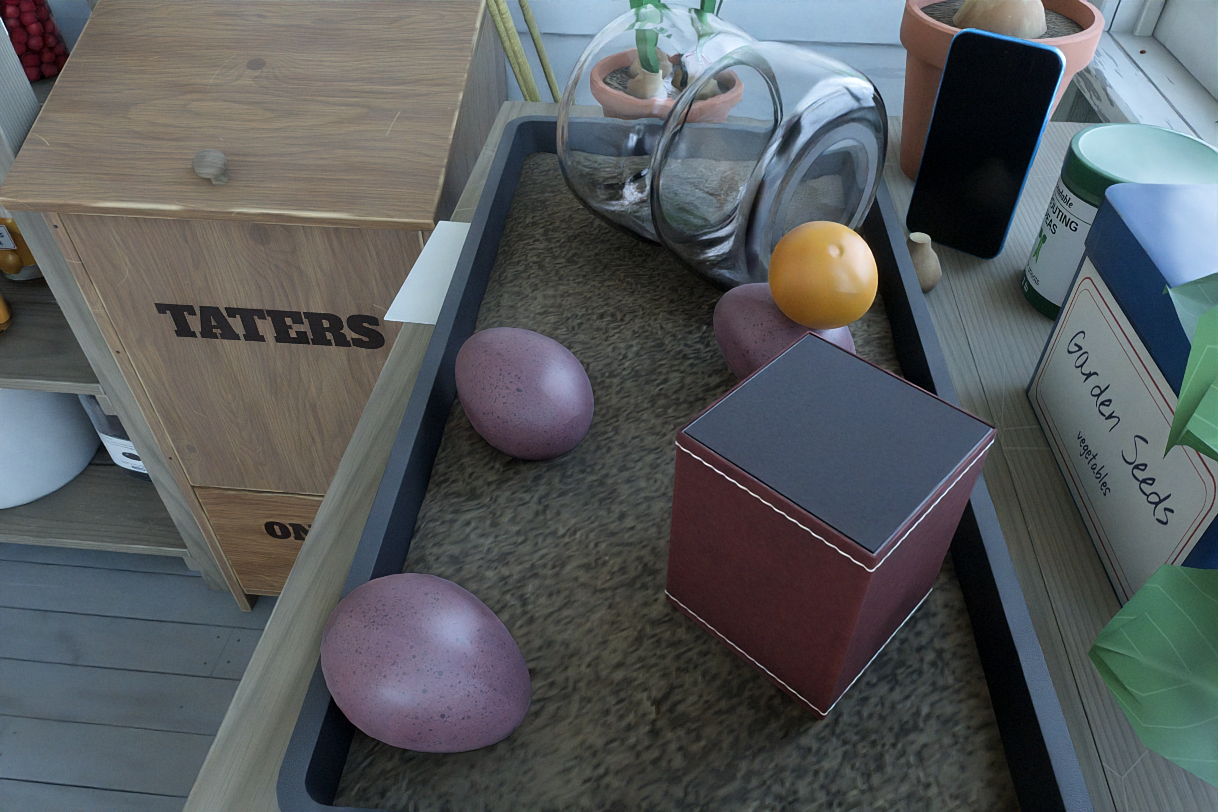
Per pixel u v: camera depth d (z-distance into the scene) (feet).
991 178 1.976
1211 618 0.711
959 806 1.019
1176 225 1.367
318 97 2.801
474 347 1.369
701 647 1.178
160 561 4.550
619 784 1.037
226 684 4.032
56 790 3.677
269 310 3.002
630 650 1.175
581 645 1.176
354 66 2.858
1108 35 2.973
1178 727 0.637
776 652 1.088
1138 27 2.956
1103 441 1.435
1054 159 2.463
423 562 1.281
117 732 3.864
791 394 1.051
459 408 1.535
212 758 1.204
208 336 3.112
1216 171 1.702
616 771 1.047
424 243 2.763
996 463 1.603
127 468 4.453
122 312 3.079
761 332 1.420
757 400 1.043
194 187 2.649
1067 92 3.227
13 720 3.909
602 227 1.956
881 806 1.023
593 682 1.139
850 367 1.088
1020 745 1.052
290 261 2.855
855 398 1.046
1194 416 0.463
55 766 3.753
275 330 3.061
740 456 0.975
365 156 2.678
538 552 1.292
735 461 0.970
